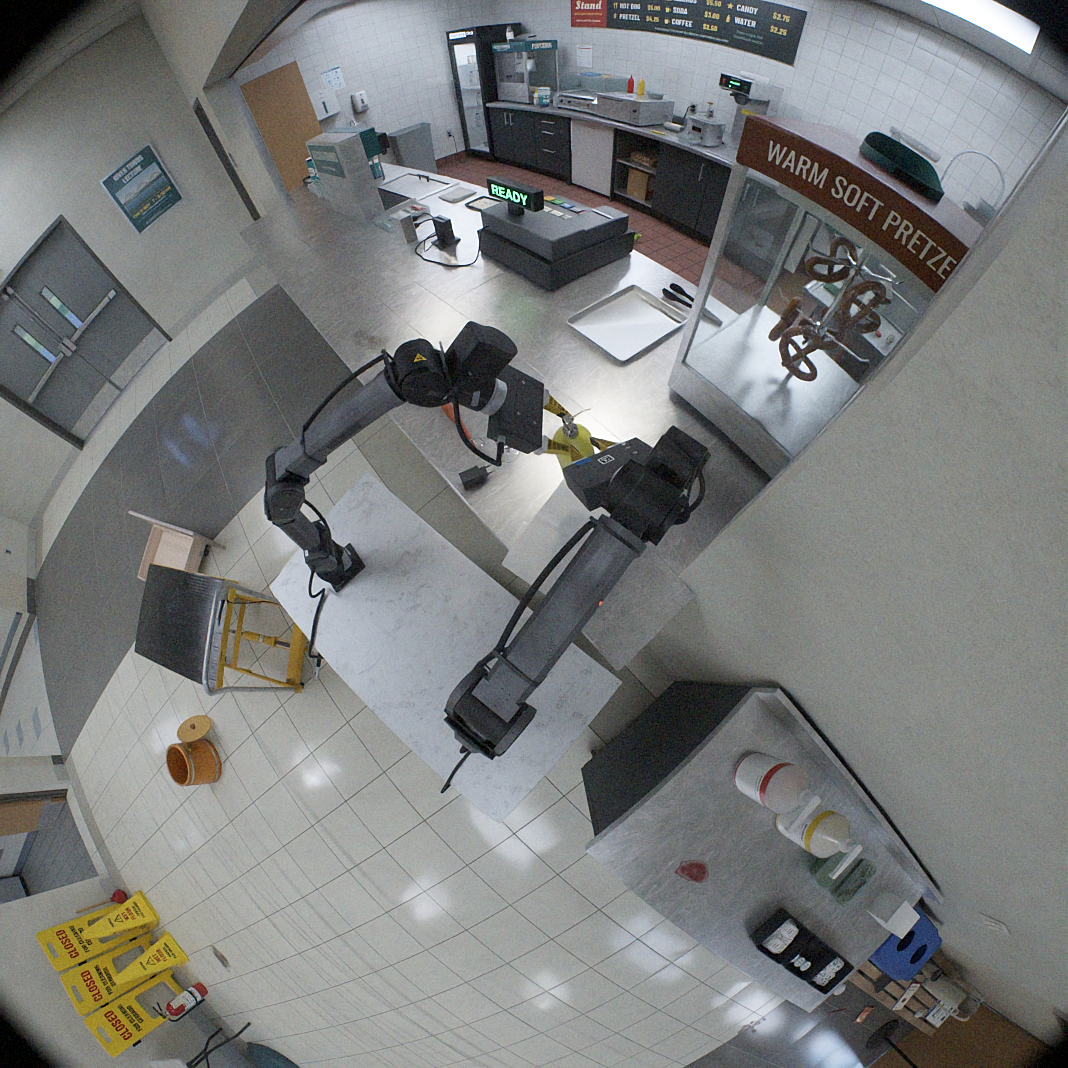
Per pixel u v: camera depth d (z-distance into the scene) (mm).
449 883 1442
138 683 1737
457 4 1402
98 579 1991
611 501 374
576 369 1080
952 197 972
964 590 253
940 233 234
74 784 1410
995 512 187
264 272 2979
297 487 510
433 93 2462
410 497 2031
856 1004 853
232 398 2382
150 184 1338
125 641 1828
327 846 1488
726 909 674
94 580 1990
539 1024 1107
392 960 1263
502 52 1874
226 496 2111
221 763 1606
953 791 368
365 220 1437
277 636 1831
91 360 2098
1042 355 92
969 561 234
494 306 1181
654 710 1452
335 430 472
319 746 1659
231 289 2972
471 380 498
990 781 274
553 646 378
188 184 1664
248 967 1116
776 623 649
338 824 1531
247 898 1327
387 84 2074
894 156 303
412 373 435
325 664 1786
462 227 1377
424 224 1414
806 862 692
